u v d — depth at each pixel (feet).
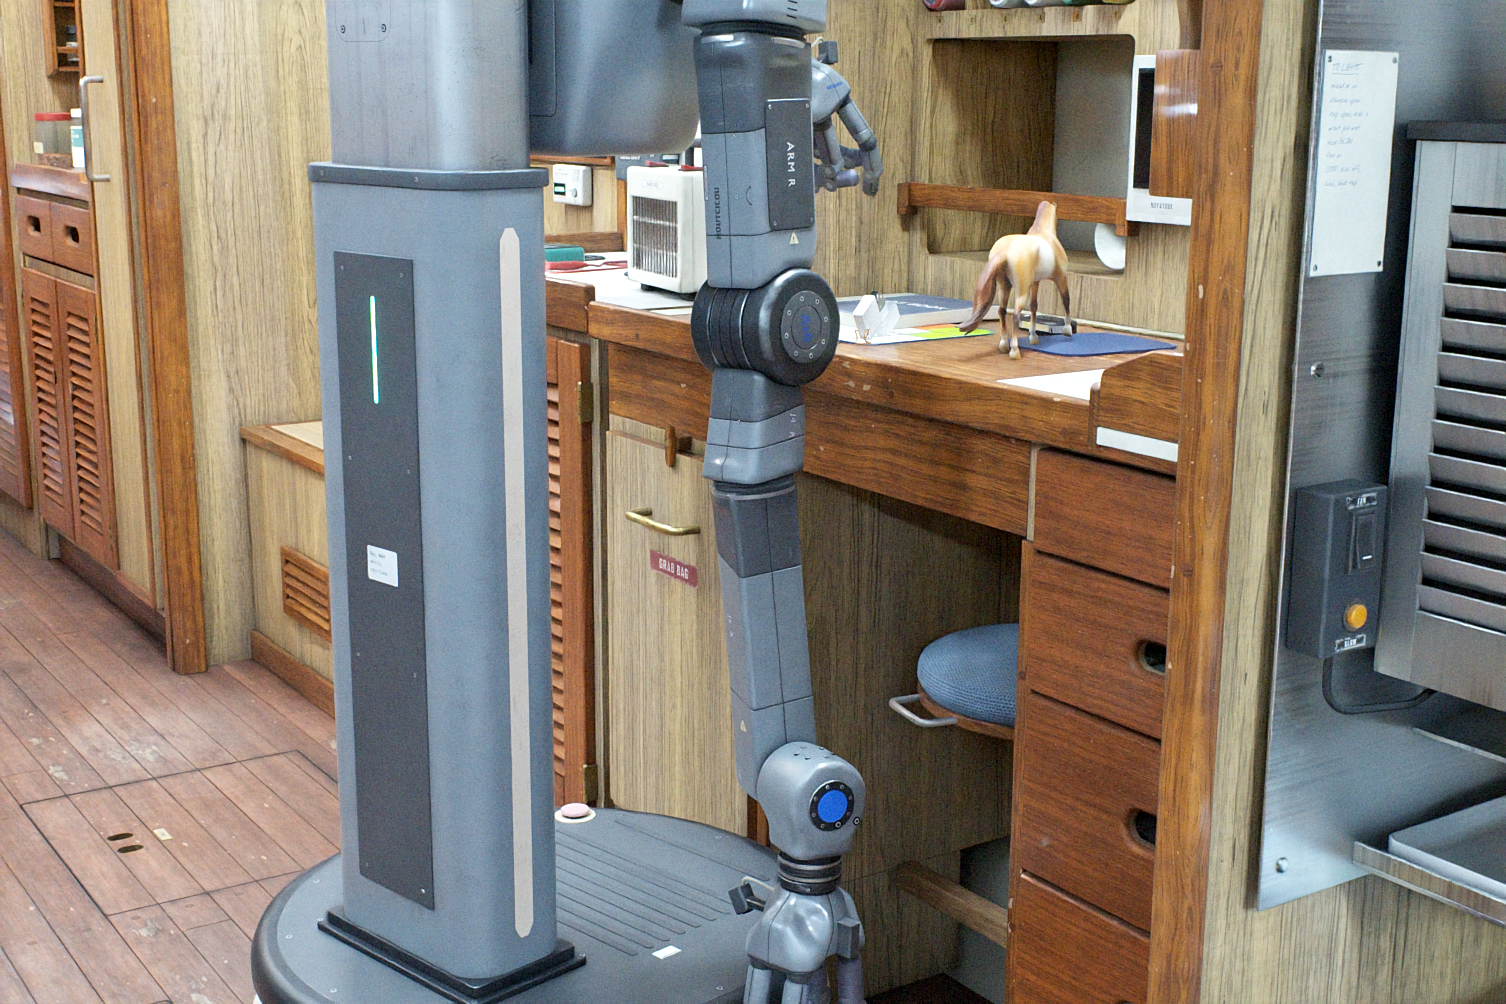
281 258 11.662
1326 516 3.929
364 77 5.522
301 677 11.277
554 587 8.385
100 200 11.750
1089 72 8.626
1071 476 5.494
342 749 6.071
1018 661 5.831
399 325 5.490
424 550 5.589
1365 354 4.038
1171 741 4.068
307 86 11.554
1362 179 3.921
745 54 5.288
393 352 5.531
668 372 7.417
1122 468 5.336
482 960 5.798
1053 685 5.666
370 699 5.900
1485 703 3.961
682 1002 5.799
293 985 5.897
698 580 7.298
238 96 11.328
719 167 5.443
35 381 13.762
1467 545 3.959
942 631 7.489
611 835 7.075
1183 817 4.065
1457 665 4.008
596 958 6.085
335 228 5.650
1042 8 7.687
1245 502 3.986
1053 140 8.863
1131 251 7.433
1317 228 3.870
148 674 11.694
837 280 8.404
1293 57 3.818
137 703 11.152
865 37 8.246
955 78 8.466
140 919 8.300
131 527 12.037
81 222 12.216
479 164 5.352
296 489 11.083
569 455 8.071
